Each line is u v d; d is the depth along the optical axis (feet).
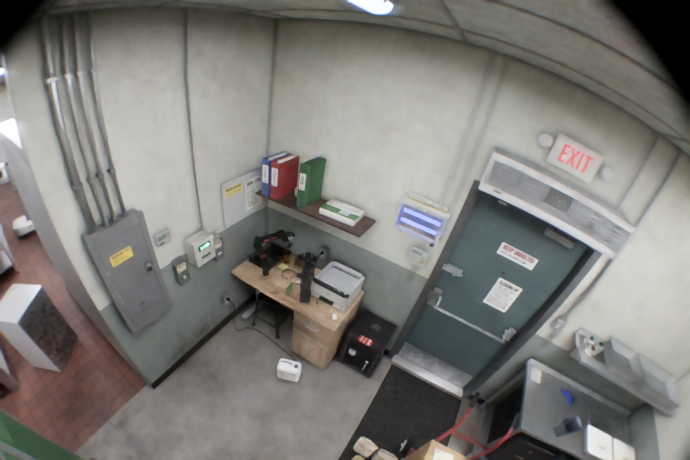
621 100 2.569
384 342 8.553
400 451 7.371
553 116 3.902
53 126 2.891
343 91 5.762
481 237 6.306
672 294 3.859
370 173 6.675
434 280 7.394
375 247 7.863
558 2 1.045
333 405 8.595
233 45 4.859
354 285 8.183
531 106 4.034
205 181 6.392
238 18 4.496
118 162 4.246
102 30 2.645
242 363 9.204
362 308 9.515
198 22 3.891
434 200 6.225
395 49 4.669
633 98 2.098
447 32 3.559
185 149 5.426
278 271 9.137
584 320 5.562
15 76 1.963
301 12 4.226
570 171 4.156
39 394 6.669
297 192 7.064
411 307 8.384
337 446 7.654
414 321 8.846
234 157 6.817
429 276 7.424
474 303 7.393
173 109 4.652
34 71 2.168
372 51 4.904
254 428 7.701
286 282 8.824
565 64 2.517
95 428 6.569
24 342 6.172
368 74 5.261
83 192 3.754
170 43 3.749
